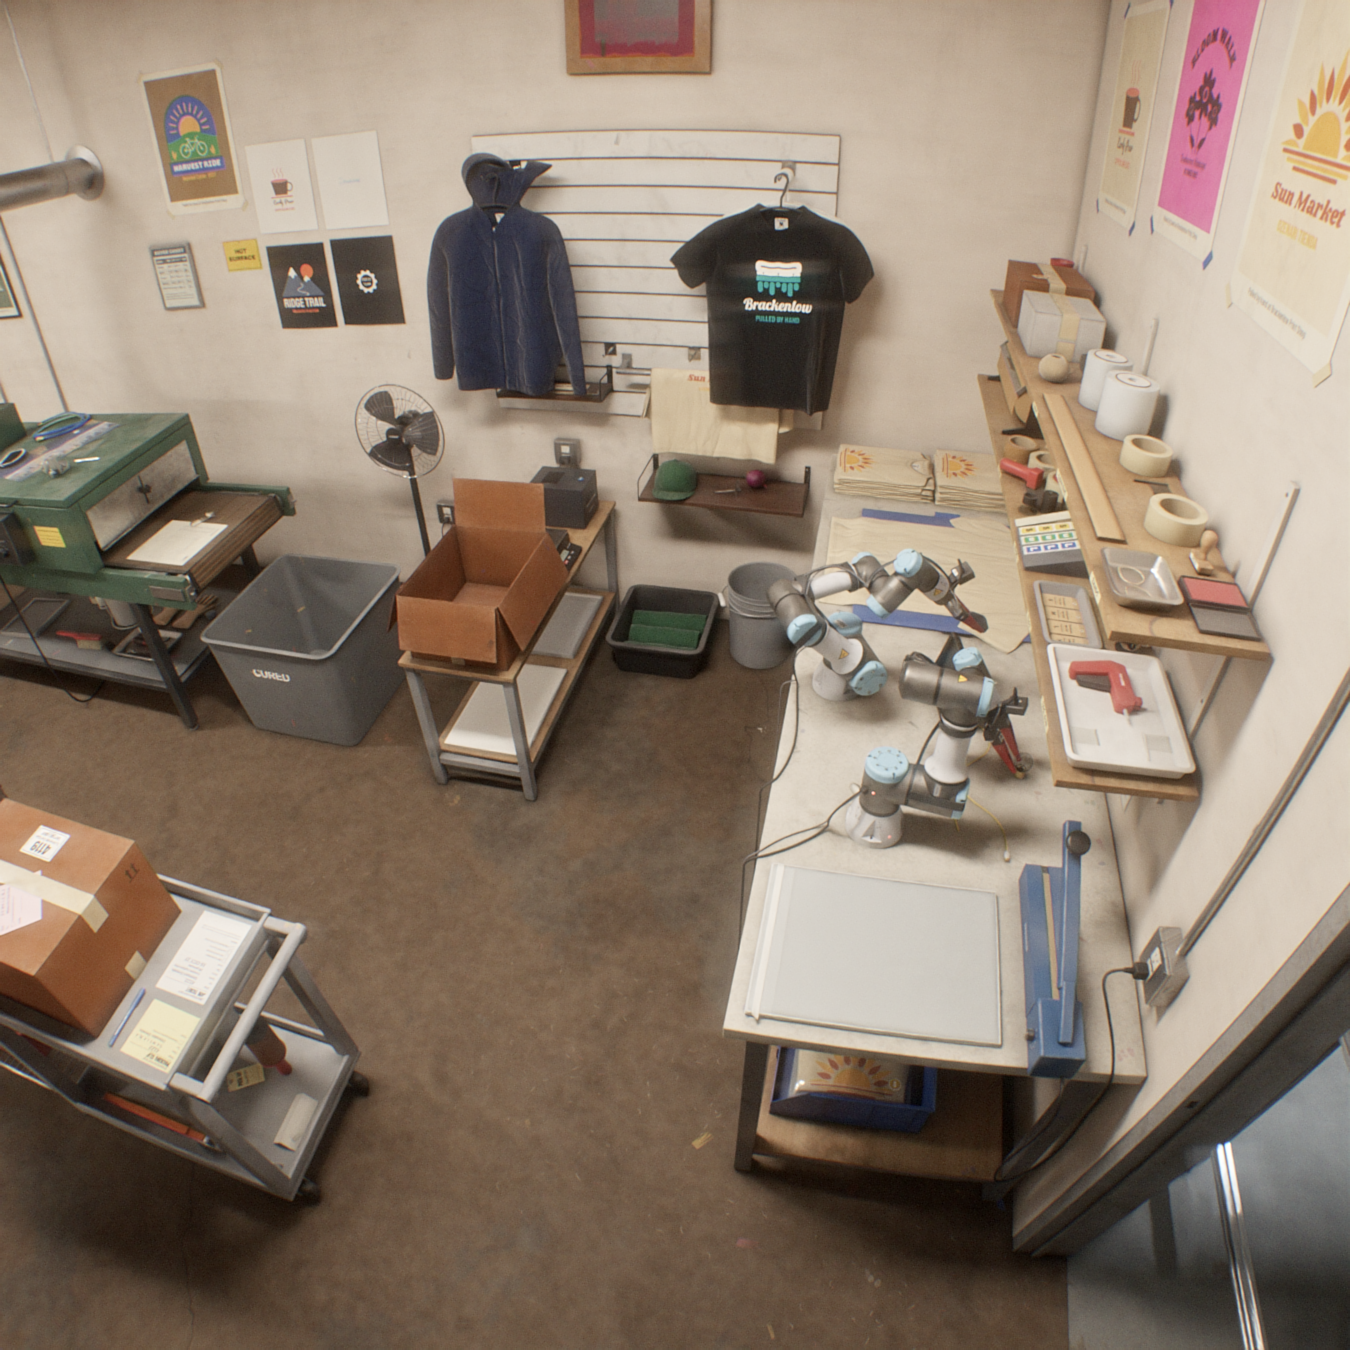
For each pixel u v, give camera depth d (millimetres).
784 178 2706
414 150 2868
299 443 3811
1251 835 1126
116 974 1519
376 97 2754
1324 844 944
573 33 2493
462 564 3066
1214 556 1364
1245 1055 1076
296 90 2768
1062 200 2558
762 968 1542
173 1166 1934
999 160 2528
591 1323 1713
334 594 3567
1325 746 979
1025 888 1626
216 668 3674
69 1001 1387
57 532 2744
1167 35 1662
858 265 2646
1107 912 1627
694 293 3030
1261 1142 1965
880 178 2656
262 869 2789
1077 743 1453
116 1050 1446
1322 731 973
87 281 3439
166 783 3095
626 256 2988
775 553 3683
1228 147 1354
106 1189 1857
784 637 3604
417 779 3154
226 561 3029
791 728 2078
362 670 3226
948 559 2661
